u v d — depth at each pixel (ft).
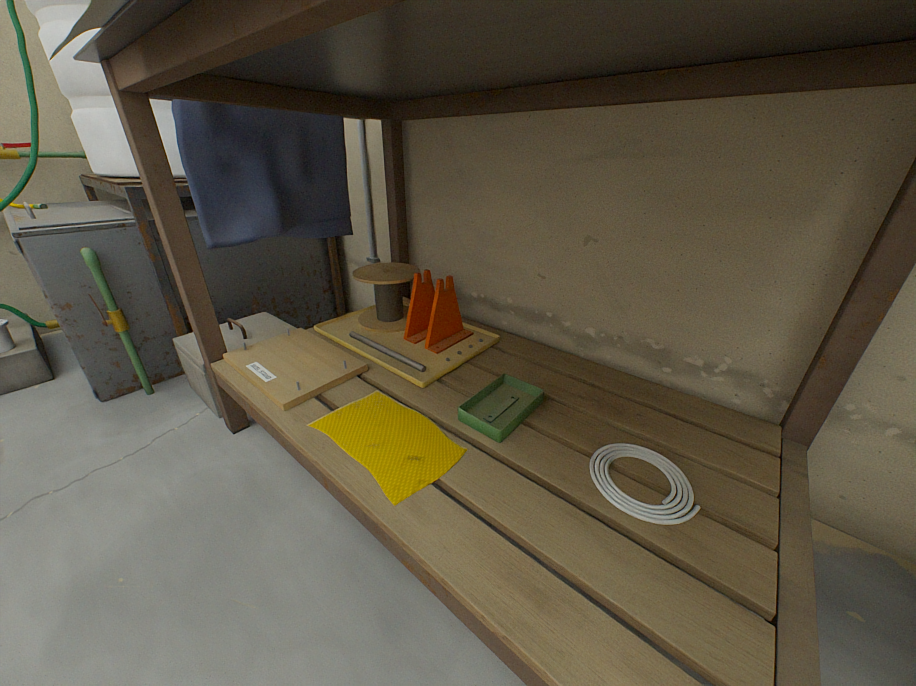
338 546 2.244
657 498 1.737
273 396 2.338
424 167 3.631
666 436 2.128
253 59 1.947
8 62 4.008
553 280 3.122
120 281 3.344
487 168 3.177
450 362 2.834
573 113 2.586
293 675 1.685
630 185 2.503
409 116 3.277
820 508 2.408
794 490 1.861
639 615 1.289
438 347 3.032
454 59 1.892
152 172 2.239
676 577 1.409
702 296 2.444
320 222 3.684
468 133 3.184
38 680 1.658
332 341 3.165
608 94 2.230
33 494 2.557
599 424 2.217
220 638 1.810
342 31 1.491
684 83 1.984
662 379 2.799
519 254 3.254
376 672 1.698
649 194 2.447
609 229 2.687
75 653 1.749
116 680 1.661
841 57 1.613
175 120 2.514
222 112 2.641
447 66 2.039
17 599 1.956
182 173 3.681
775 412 2.393
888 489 2.154
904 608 1.971
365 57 1.877
